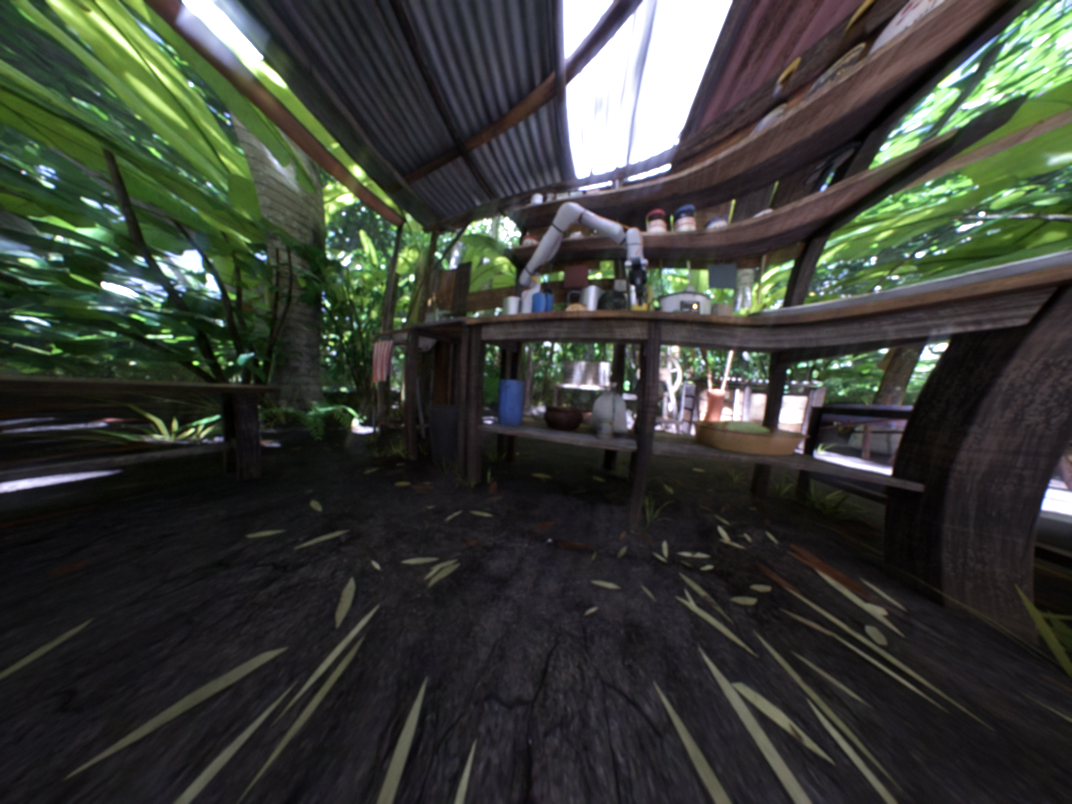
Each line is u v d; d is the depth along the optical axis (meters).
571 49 0.975
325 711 0.291
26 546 0.624
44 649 0.421
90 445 1.049
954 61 0.761
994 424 0.518
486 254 3.785
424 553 0.560
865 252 2.399
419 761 0.258
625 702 0.292
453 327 1.253
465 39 0.995
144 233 2.068
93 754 0.320
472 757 0.257
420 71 1.028
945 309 0.526
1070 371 0.502
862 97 0.779
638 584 0.483
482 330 1.035
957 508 0.536
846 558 0.622
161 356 1.282
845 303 0.553
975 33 0.749
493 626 0.369
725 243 0.894
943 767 0.347
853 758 0.319
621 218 1.188
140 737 0.317
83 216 1.200
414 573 0.477
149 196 2.418
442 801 0.246
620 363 1.334
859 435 2.110
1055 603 0.664
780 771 0.291
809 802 0.285
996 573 0.537
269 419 1.437
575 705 0.284
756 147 0.810
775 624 0.414
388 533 0.612
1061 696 0.471
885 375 2.207
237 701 0.316
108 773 0.306
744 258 0.942
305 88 1.253
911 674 0.417
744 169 0.861
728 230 0.823
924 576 0.565
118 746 0.317
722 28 0.925
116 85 2.341
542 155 1.298
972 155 0.906
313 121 1.584
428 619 0.368
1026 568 0.529
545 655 0.326
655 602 0.425
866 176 0.712
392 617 0.366
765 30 0.989
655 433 1.102
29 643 0.435
